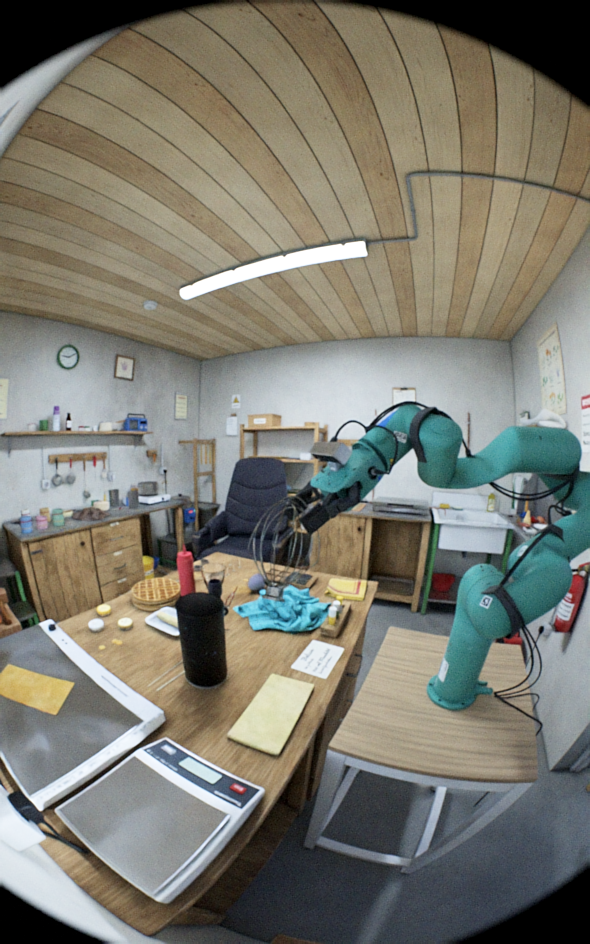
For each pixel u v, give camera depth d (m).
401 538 2.788
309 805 0.727
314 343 2.949
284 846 0.523
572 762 0.456
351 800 0.735
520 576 0.397
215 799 0.250
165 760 0.310
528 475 1.882
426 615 2.219
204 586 1.057
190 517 3.097
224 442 3.568
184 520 3.100
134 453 2.829
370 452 0.467
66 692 0.394
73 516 1.907
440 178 0.625
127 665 0.578
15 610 1.258
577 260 0.668
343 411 2.916
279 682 0.569
